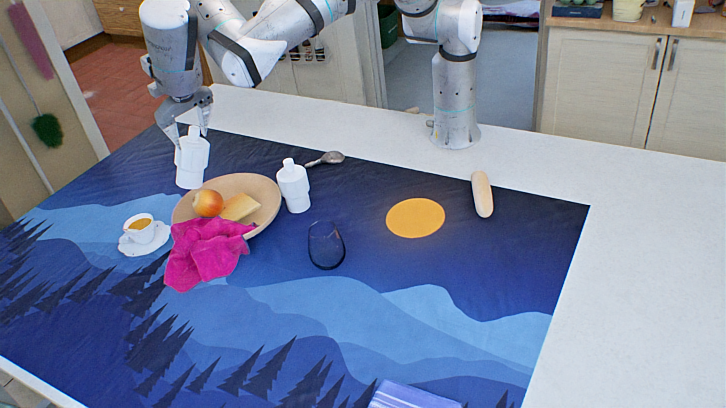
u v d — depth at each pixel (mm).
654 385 1003
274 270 1367
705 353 1040
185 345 1214
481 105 3511
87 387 1156
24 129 2491
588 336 1105
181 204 1518
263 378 1122
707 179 1434
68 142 2696
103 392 1141
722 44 1973
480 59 4037
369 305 1240
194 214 1520
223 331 1232
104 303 1348
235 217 1453
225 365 1159
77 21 4947
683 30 1981
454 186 1543
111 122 3979
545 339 1112
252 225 1421
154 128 2041
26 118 2489
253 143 1864
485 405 1015
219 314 1274
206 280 1361
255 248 1441
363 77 3350
